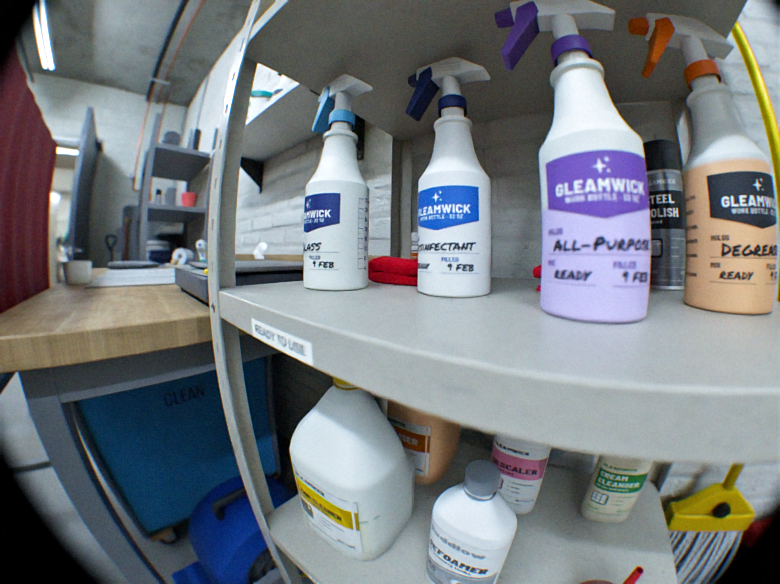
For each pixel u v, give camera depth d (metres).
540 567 0.203
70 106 1.285
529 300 0.232
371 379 0.127
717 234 0.129
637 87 0.290
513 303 0.220
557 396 0.079
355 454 0.250
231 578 0.276
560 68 0.160
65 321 0.165
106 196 1.804
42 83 0.942
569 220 0.153
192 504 0.476
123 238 1.764
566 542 0.233
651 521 0.213
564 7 0.155
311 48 0.280
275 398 1.024
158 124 1.088
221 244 0.282
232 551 0.309
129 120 1.883
